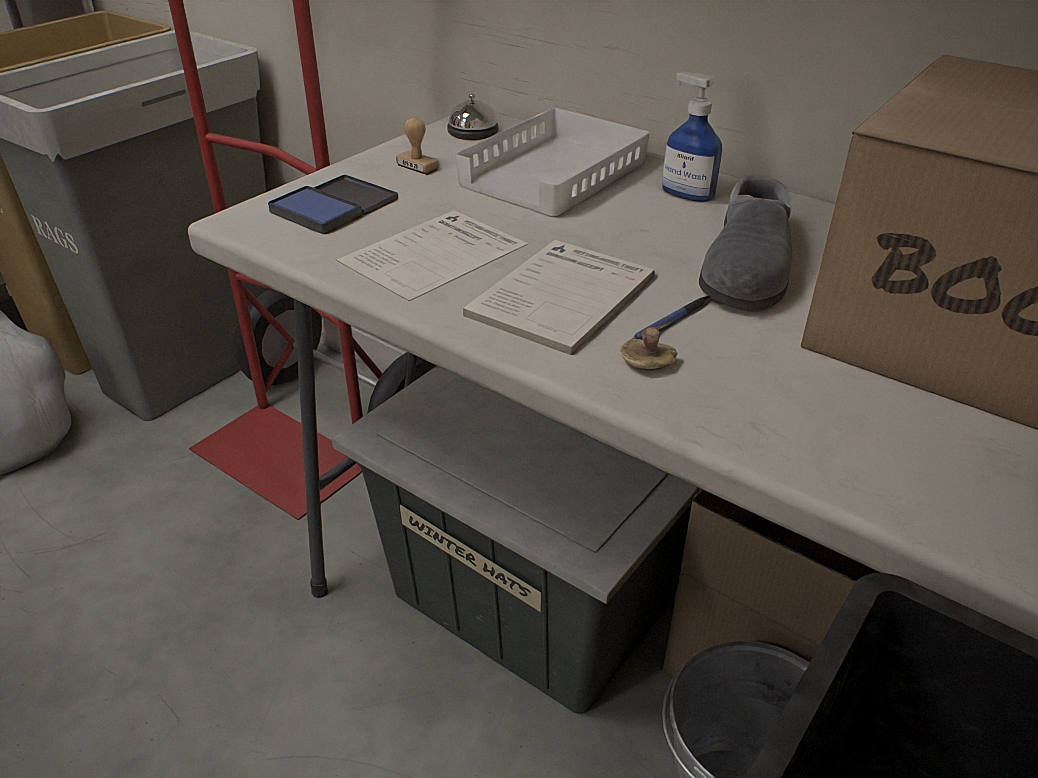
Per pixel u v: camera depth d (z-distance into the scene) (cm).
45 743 134.5
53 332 205.8
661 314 97.3
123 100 160.5
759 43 119.7
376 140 176.4
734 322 96.1
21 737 135.3
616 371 88.4
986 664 63.5
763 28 118.3
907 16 106.9
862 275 83.9
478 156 126.4
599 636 124.4
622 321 96.1
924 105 82.7
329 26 168.9
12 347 173.8
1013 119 79.8
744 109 125.6
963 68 92.8
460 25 149.5
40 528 171.4
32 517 173.9
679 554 145.1
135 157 168.7
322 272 104.6
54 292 198.7
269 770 131.3
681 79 115.3
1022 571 67.2
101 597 157.7
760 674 124.1
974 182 73.8
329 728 137.0
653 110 134.7
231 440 192.6
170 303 189.6
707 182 119.2
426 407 140.6
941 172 75.0
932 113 80.9
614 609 124.6
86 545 167.9
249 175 192.9
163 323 190.2
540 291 99.1
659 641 150.7
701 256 108.4
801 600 116.9
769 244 98.2
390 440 134.0
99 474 184.2
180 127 174.0
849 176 80.0
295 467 185.5
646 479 127.1
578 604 119.7
